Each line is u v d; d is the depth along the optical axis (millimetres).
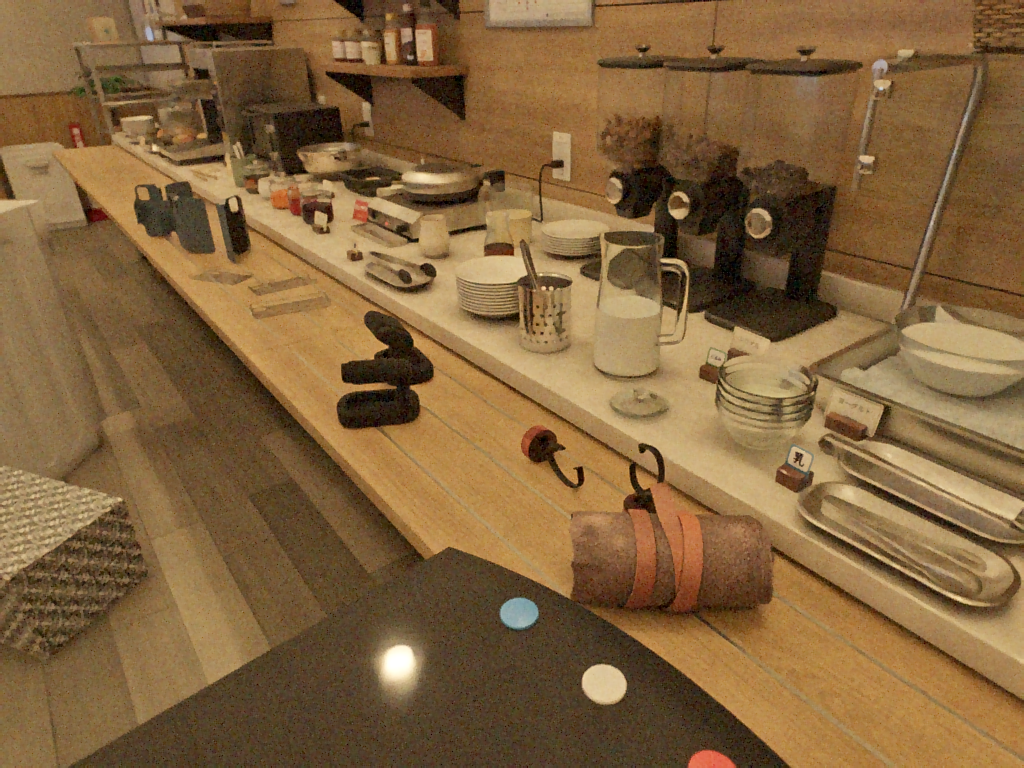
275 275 1748
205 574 1941
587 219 1825
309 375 1241
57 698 1593
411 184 1838
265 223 2016
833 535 752
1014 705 620
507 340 1233
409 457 996
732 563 678
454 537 840
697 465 875
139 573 1913
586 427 1019
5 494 1861
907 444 897
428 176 1823
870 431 909
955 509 783
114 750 331
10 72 5120
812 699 630
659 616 721
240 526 2123
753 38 1323
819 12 1212
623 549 688
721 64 1144
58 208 5313
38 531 1719
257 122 2835
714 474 857
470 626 393
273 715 345
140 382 3013
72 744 1490
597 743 327
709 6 1379
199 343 3372
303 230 1936
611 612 728
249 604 1835
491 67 1993
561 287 1204
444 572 432
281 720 343
